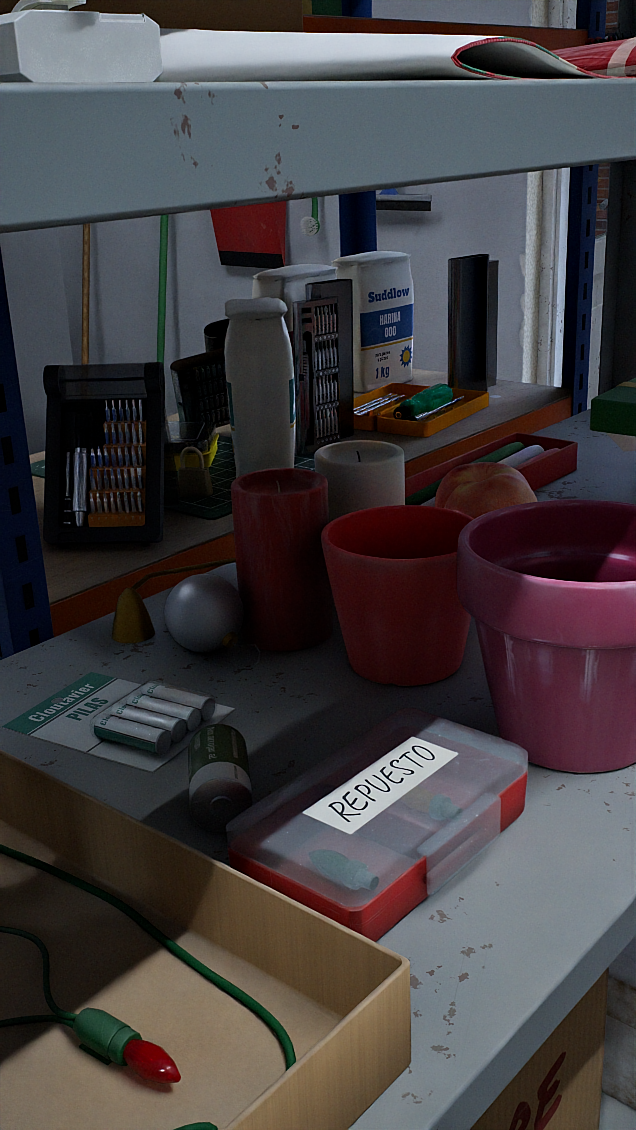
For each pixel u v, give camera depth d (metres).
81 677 0.788
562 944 0.520
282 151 0.266
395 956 0.444
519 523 0.706
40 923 0.541
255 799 0.639
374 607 0.730
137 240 3.514
